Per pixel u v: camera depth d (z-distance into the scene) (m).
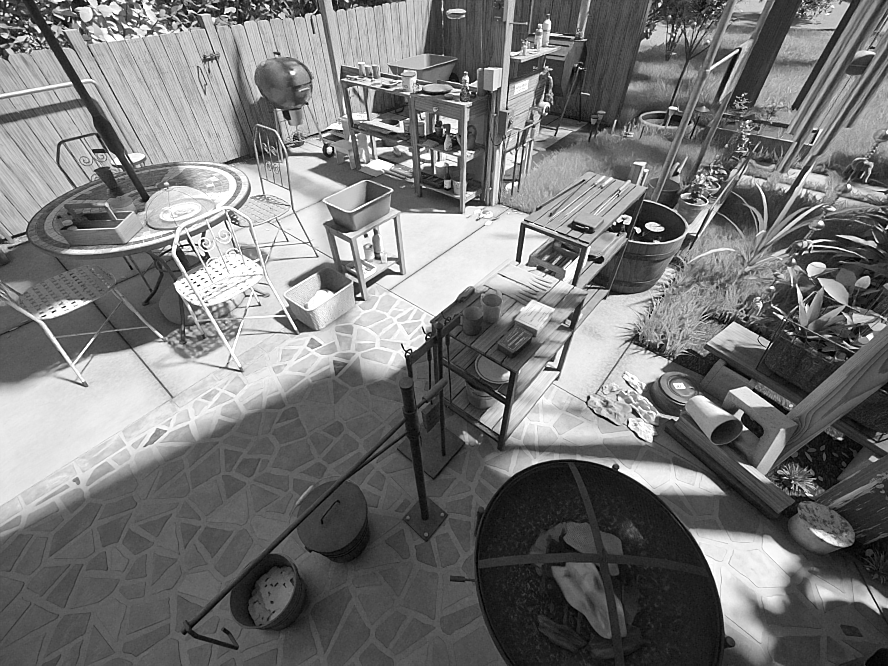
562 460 1.531
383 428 1.954
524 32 5.093
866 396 1.335
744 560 1.509
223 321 2.541
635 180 2.741
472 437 1.908
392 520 1.640
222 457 1.861
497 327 1.568
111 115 3.447
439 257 3.012
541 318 1.534
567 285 1.750
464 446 1.876
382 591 1.461
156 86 3.591
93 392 2.150
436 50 5.874
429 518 1.637
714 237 2.955
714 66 2.428
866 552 1.516
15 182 3.188
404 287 2.756
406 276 2.848
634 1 4.211
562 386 2.117
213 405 2.073
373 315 2.553
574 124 5.121
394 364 2.251
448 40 5.833
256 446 1.897
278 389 2.141
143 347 2.388
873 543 1.542
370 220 2.394
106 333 2.482
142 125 3.641
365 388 2.134
